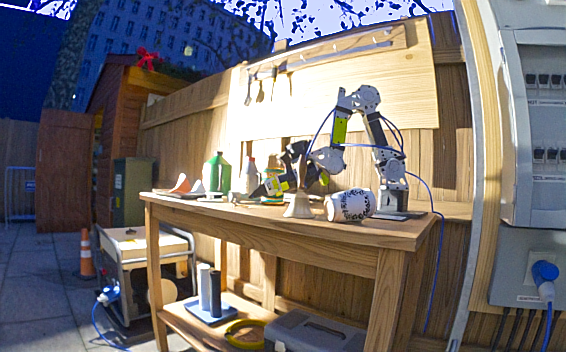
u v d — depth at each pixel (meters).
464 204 0.814
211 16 2.466
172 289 1.468
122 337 1.122
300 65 1.220
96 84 3.424
